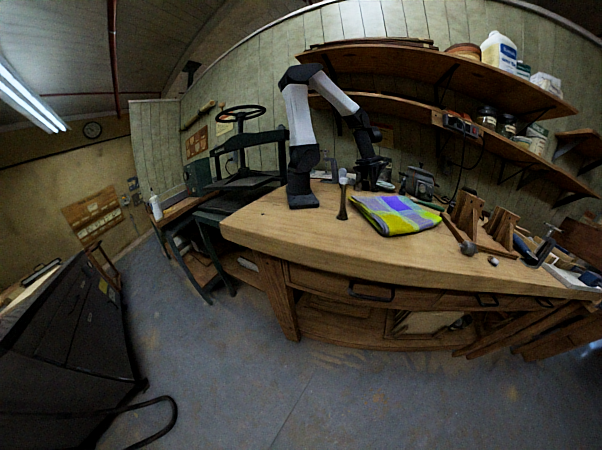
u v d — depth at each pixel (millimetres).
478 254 127
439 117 223
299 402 345
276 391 412
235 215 332
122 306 498
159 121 800
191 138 1154
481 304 100
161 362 331
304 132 314
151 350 365
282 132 494
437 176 517
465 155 325
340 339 590
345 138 696
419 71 184
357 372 490
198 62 560
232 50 418
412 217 266
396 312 632
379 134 387
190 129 1109
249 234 269
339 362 587
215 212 658
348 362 574
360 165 437
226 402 277
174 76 600
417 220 246
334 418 229
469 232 159
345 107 307
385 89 398
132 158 1178
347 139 694
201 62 586
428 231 231
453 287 129
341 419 216
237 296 1098
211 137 1055
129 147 1005
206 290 934
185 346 548
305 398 370
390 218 250
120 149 822
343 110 325
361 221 279
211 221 643
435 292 199
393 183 623
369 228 255
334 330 648
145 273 1100
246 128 889
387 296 266
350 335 602
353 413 236
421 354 426
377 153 659
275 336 798
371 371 469
